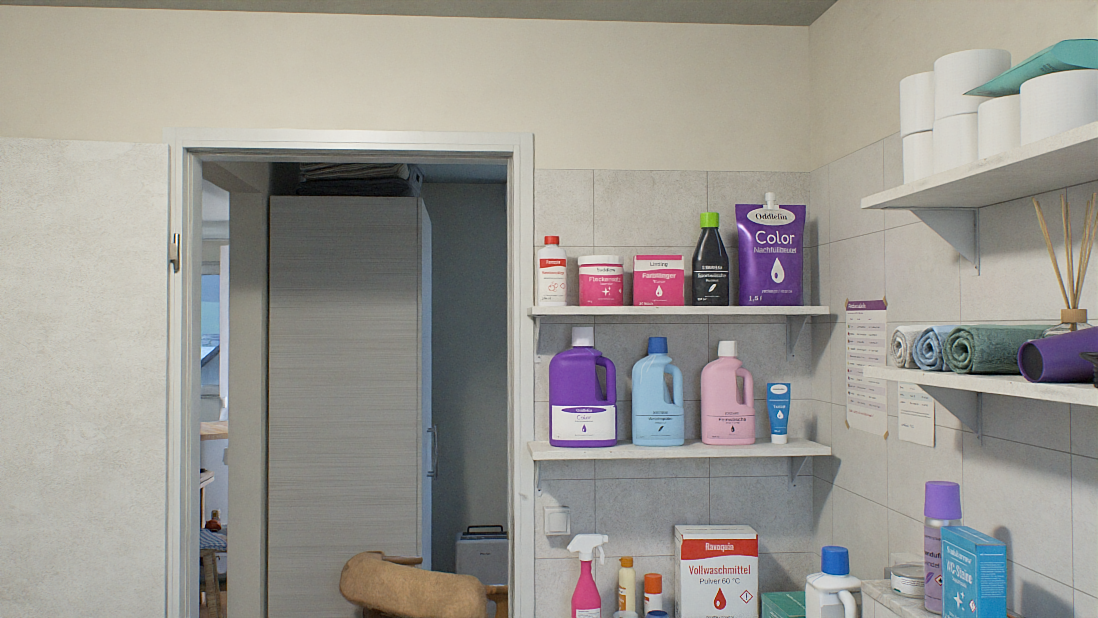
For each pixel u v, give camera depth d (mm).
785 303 2243
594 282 2191
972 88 1382
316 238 3479
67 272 2128
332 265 3481
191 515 2274
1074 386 1058
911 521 1839
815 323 2350
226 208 6029
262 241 3403
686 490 2339
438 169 4563
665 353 2220
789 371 2371
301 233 3474
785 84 2392
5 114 2221
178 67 2259
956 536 1393
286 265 3466
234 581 3353
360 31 2300
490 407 4993
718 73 2377
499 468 4989
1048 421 1403
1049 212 1401
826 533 2278
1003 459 1522
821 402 2310
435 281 4985
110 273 2149
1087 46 1166
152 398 2163
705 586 2198
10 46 2226
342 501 3462
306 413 3459
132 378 2154
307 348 3465
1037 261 1430
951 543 1412
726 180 2369
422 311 3545
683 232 2356
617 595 2317
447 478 4963
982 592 1330
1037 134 1180
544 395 2314
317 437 3460
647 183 2351
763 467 2358
